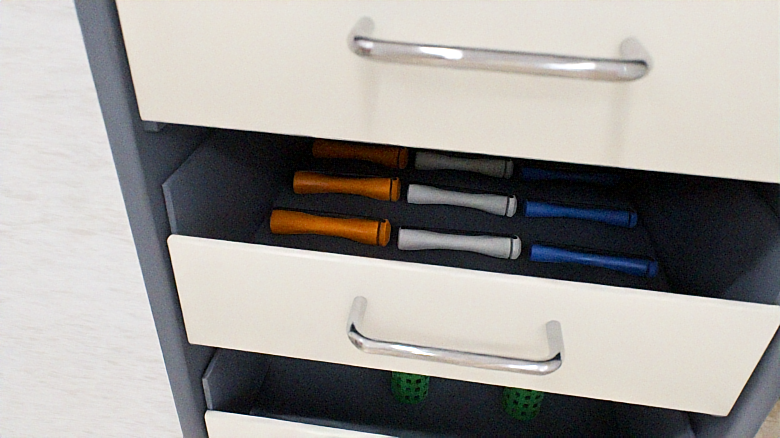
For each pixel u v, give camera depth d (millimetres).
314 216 420
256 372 467
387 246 420
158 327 327
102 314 451
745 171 232
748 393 297
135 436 538
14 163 381
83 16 231
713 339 281
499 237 407
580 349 297
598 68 185
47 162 377
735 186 320
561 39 214
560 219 461
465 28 217
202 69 241
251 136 394
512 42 217
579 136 234
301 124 248
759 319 271
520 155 242
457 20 216
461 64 191
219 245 293
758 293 285
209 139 329
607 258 401
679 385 301
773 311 268
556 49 216
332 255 290
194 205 316
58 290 443
